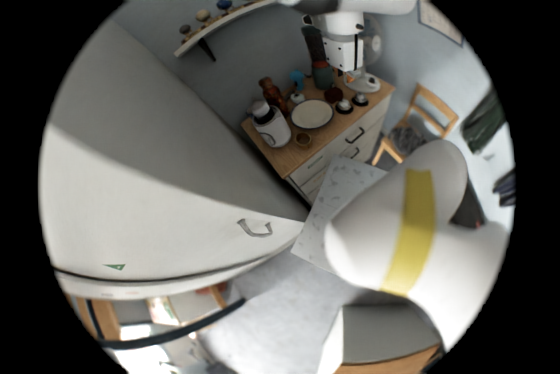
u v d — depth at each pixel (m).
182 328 0.480
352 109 0.484
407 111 0.665
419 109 0.546
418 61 0.291
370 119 0.563
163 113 0.133
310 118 0.550
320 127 0.525
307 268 1.168
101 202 0.066
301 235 0.479
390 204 0.095
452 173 0.062
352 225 0.112
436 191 0.071
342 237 0.112
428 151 0.092
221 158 0.237
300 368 0.624
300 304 1.053
